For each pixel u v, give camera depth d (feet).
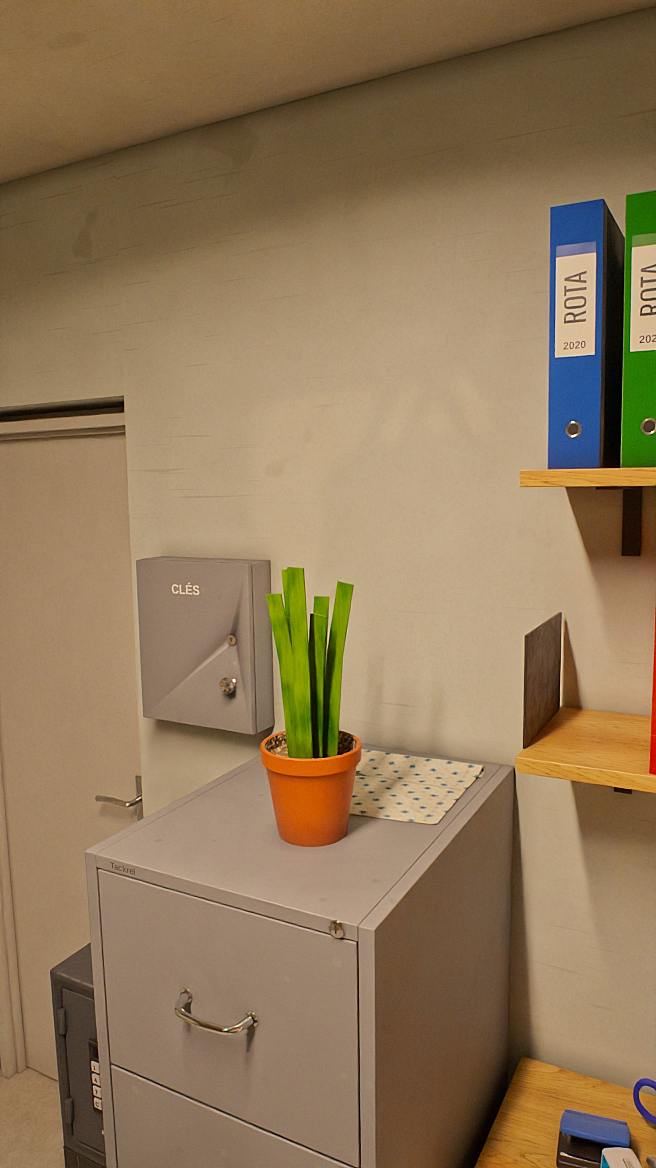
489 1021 4.671
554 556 4.648
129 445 6.048
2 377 6.609
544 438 4.597
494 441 4.736
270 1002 3.391
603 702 4.610
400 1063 3.421
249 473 5.570
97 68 4.619
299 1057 3.352
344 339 5.115
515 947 5.038
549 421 3.679
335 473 5.255
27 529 7.317
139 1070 3.825
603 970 4.785
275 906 3.317
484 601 4.878
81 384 6.206
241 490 5.617
